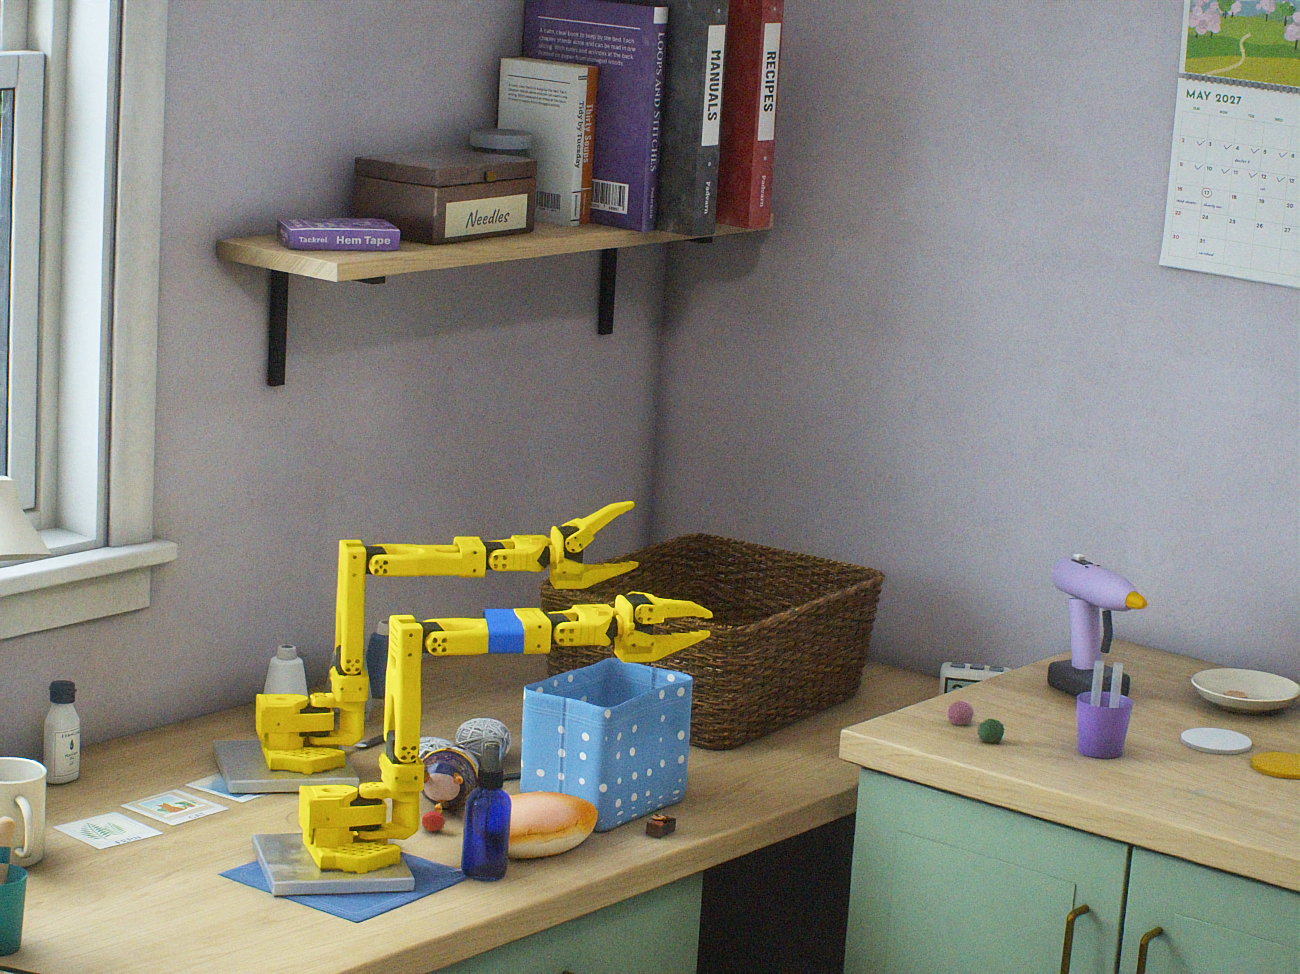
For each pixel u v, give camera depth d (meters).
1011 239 3.778
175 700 3.557
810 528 4.039
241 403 3.554
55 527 3.453
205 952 2.864
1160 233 3.641
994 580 3.863
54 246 3.377
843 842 4.074
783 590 3.896
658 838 3.264
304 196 3.572
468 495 3.903
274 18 3.479
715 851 3.285
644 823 3.310
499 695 3.746
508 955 3.070
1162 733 3.369
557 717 3.276
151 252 3.377
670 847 3.238
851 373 3.963
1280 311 3.552
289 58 3.510
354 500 3.737
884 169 3.886
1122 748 3.276
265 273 3.545
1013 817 3.205
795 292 4.003
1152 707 3.467
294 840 3.138
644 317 4.121
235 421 3.552
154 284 3.389
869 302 3.929
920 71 3.830
